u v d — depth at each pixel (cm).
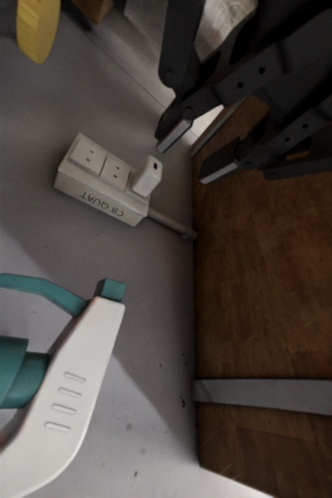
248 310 24.9
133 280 28.6
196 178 49.8
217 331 27.3
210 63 11.6
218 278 30.8
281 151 12.3
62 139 32.6
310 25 7.6
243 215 31.9
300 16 7.9
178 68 10.4
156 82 65.3
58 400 10.6
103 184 28.2
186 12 8.6
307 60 8.3
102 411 20.4
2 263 20.9
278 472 18.0
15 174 25.7
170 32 9.3
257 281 25.5
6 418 16.9
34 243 23.3
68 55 43.3
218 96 10.5
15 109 30.1
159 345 26.6
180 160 53.0
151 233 34.9
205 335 28.6
